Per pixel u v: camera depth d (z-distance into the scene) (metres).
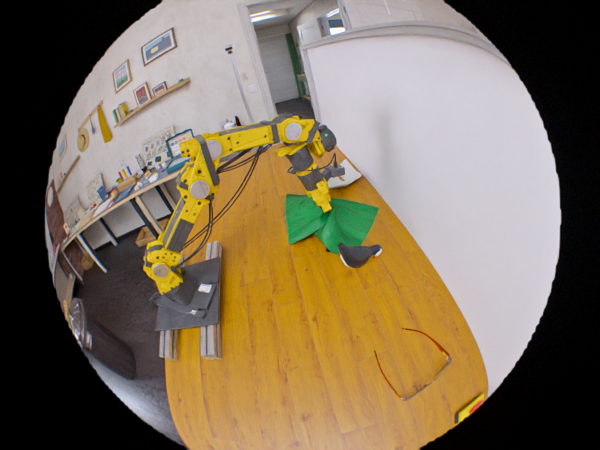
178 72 1.527
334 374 0.386
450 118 0.304
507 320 0.222
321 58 0.826
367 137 0.719
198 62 1.531
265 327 0.504
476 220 0.318
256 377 0.405
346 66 0.633
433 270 0.512
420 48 0.276
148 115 1.689
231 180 1.110
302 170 0.544
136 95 1.455
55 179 1.303
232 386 0.390
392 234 0.637
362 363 0.391
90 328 0.722
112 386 0.677
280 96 5.958
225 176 1.164
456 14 1.040
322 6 2.268
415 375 0.333
